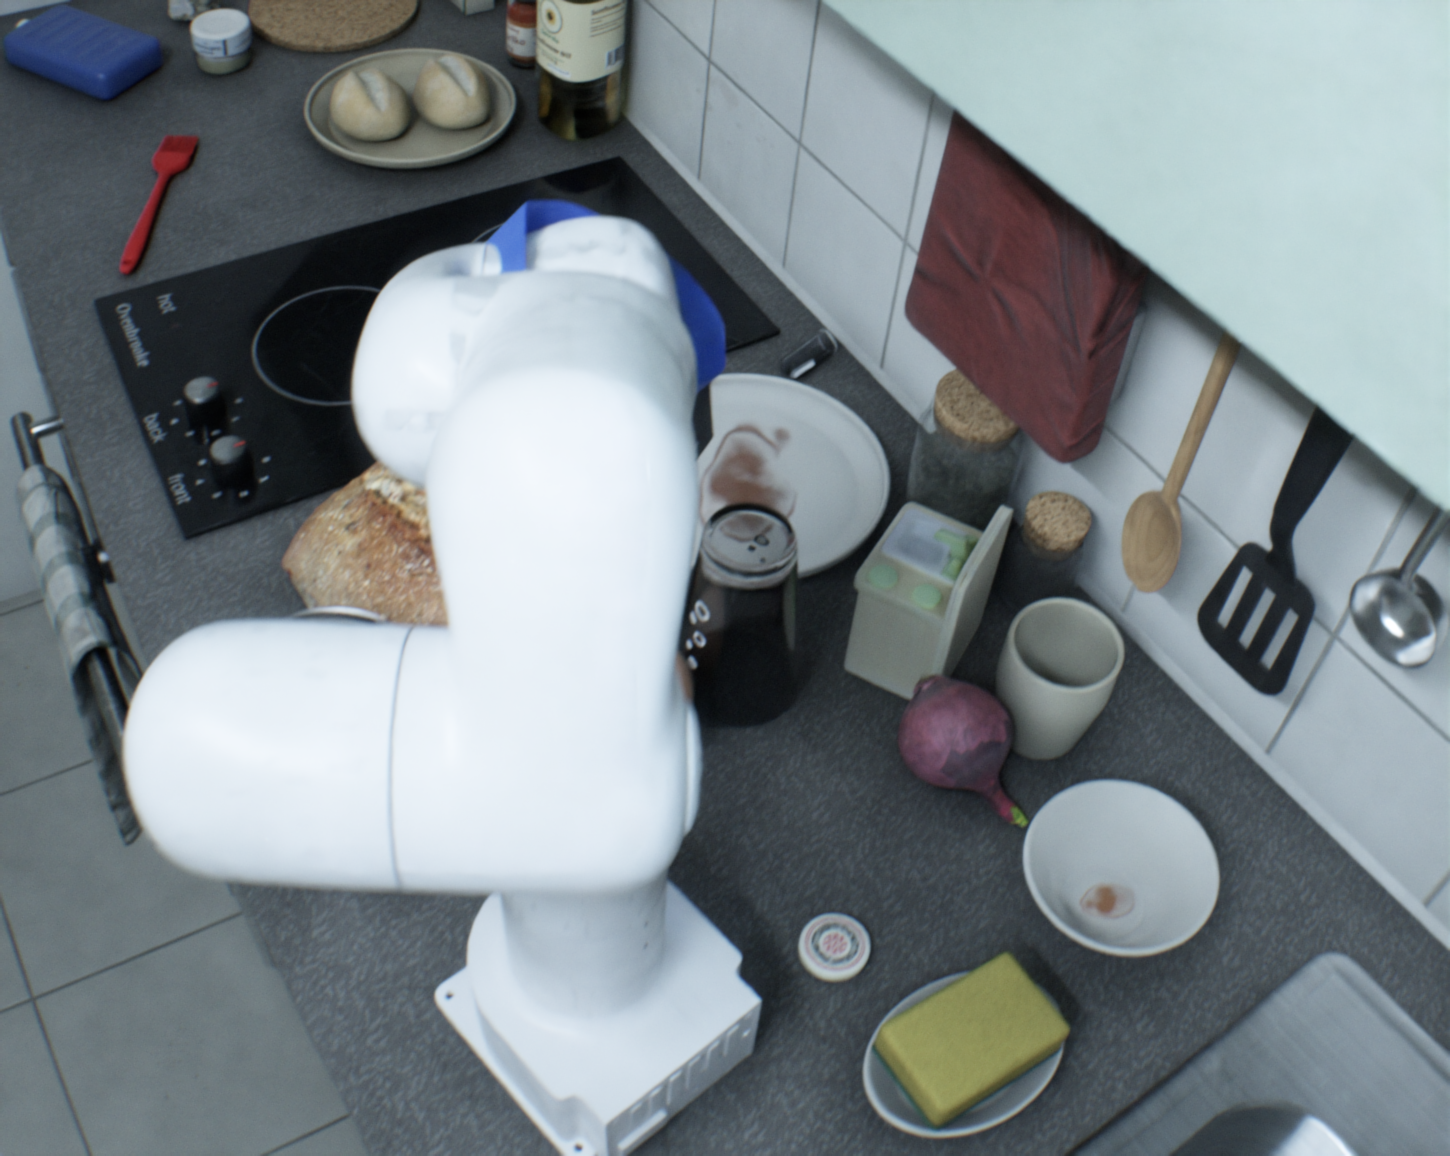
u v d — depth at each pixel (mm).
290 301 1135
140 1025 1401
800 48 1172
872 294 1185
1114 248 831
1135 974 808
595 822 376
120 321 1076
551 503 366
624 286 512
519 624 365
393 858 367
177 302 1107
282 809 356
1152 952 760
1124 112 434
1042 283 918
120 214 1188
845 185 1173
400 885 377
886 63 1084
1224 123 404
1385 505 814
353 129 1315
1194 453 844
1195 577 962
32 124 1265
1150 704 978
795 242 1260
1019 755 926
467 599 369
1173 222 431
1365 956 837
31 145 1240
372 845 363
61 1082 1319
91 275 1119
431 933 747
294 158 1300
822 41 1144
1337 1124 739
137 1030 1395
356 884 374
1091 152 451
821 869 833
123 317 1080
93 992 1415
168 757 354
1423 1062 777
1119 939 808
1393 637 778
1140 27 420
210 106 1341
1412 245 364
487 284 503
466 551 368
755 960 776
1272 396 863
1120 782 852
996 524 917
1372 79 360
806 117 1192
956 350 979
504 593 365
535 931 600
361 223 1242
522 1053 636
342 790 360
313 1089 1398
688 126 1362
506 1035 642
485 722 370
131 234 1170
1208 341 895
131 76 1333
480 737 370
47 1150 1253
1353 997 810
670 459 388
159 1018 1415
